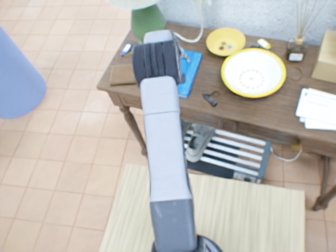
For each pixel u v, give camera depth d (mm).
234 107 1005
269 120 961
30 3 2911
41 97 2217
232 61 1061
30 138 2064
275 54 1101
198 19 1222
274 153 1761
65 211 1753
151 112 480
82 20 2662
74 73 2332
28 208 1795
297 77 1034
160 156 477
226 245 832
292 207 860
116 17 2618
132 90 1106
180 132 482
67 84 2281
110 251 866
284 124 947
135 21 1062
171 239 473
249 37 1163
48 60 2451
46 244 1668
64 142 2007
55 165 1924
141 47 484
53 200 1800
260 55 1059
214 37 1164
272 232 833
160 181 476
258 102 1003
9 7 2925
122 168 1847
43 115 2155
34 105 2181
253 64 1076
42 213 1766
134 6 920
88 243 1639
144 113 485
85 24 2627
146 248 857
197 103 1035
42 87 2224
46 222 1734
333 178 1638
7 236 1725
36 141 2044
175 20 1272
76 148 1970
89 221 1702
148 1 915
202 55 1148
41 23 2722
